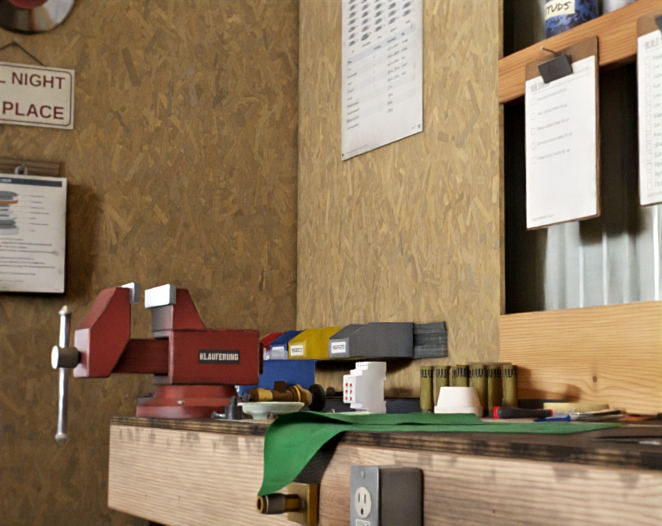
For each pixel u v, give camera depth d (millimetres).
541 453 1033
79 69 3285
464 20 2738
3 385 3134
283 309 3463
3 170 3169
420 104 2887
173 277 3340
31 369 3166
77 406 3205
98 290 3254
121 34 3341
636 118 2450
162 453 1931
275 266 3464
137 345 2043
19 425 3141
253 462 1598
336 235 3268
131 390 3266
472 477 1130
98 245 3264
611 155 2483
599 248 2502
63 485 3173
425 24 2894
